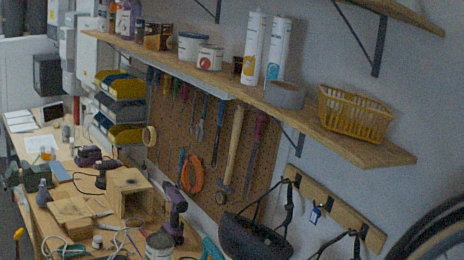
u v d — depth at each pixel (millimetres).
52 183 2094
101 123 2126
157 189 2005
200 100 1482
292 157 1151
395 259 589
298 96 849
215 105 1403
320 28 890
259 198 1196
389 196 856
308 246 1176
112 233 1792
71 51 2499
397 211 843
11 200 3718
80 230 1713
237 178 1396
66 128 2804
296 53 1005
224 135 1402
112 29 1711
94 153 2273
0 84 3100
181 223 1740
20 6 2804
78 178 2168
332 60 896
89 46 2199
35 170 2038
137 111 1934
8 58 2979
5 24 2871
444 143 666
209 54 1094
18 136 2760
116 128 2050
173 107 1679
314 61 955
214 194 1427
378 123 779
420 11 535
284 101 858
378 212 901
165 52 1352
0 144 4224
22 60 3044
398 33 676
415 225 498
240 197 1406
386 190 861
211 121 1453
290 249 1201
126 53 1543
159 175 2005
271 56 923
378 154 708
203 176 1552
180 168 1674
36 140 2698
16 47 2950
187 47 1194
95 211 1926
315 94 993
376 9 616
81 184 2131
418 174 758
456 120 617
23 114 3149
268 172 1237
